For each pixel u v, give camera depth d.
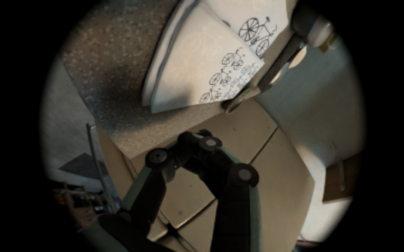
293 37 0.175
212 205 0.218
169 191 0.209
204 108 0.229
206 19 0.055
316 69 0.276
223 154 0.089
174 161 0.104
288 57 0.208
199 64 0.096
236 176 0.072
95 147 1.155
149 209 0.062
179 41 0.062
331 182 0.260
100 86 0.062
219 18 0.062
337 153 0.291
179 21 0.053
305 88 0.346
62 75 0.377
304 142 0.429
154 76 0.082
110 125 0.098
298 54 0.200
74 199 1.091
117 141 0.126
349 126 0.228
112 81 0.067
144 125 0.143
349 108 0.213
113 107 0.086
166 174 0.097
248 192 0.060
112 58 0.054
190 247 0.160
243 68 0.154
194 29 0.058
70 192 1.004
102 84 0.062
